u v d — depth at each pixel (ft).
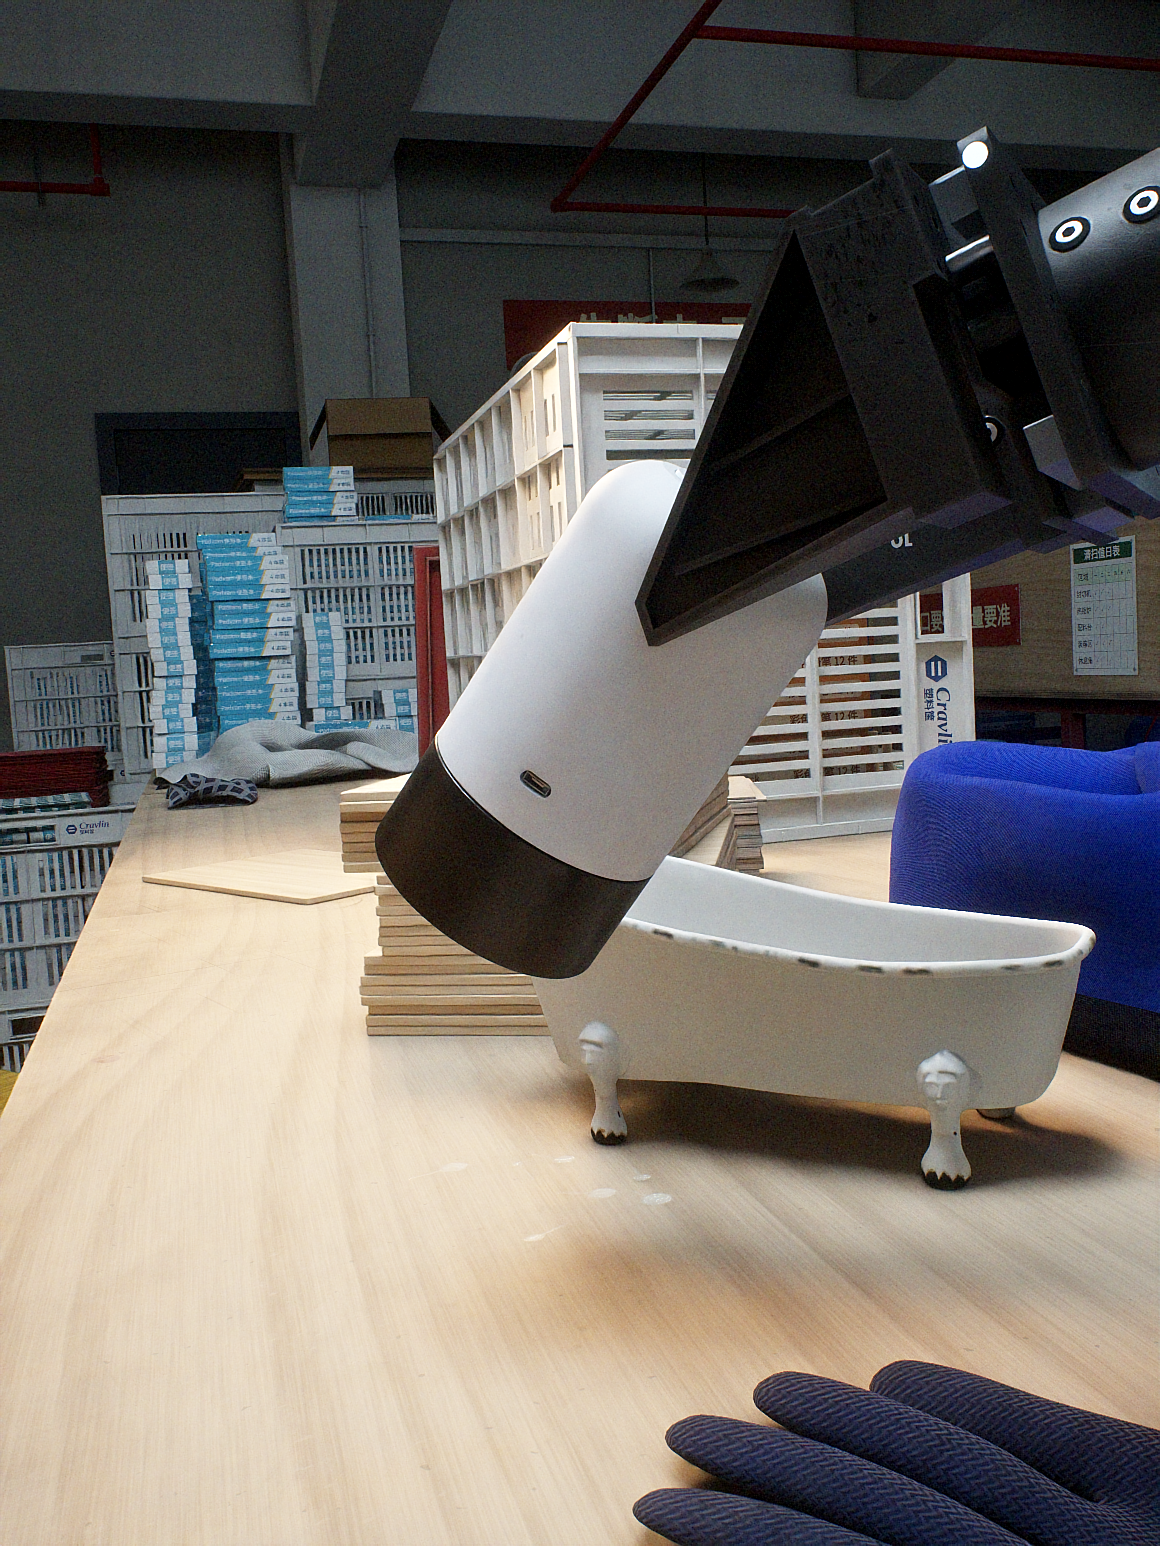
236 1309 1.321
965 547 1.174
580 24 18.897
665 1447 1.050
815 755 4.270
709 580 1.037
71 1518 1.004
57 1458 1.083
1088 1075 1.865
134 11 17.310
